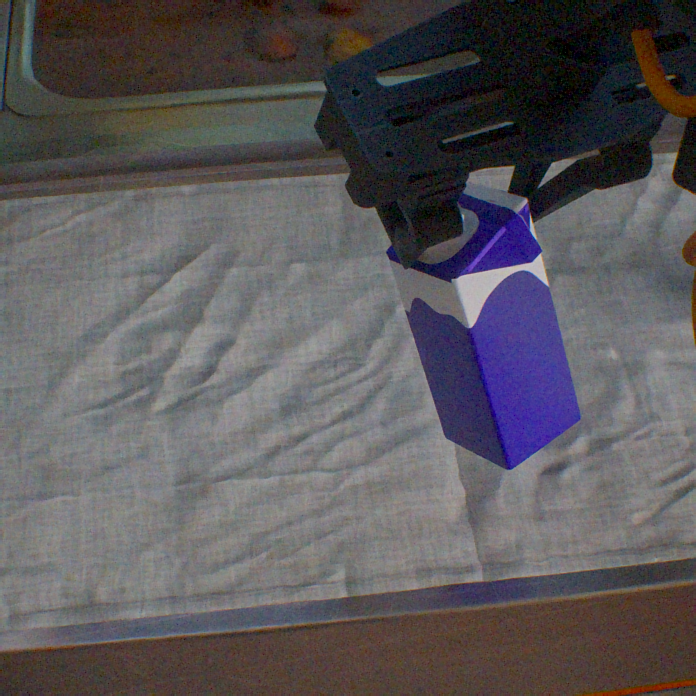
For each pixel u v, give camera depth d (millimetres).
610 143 455
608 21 405
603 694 1187
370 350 703
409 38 453
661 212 774
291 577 614
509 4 406
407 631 614
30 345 703
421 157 434
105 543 625
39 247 750
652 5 395
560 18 398
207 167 796
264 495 644
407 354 701
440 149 455
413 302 563
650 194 784
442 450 662
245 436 666
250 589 610
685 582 616
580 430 671
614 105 460
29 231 759
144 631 596
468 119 444
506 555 623
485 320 542
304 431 669
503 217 534
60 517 634
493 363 550
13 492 643
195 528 631
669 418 676
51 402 679
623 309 724
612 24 401
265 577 614
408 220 471
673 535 630
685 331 714
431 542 627
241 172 793
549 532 631
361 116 435
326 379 690
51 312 719
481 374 550
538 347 561
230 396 683
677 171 551
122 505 639
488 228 536
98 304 723
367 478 651
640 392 687
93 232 758
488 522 634
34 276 735
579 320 718
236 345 705
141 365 695
